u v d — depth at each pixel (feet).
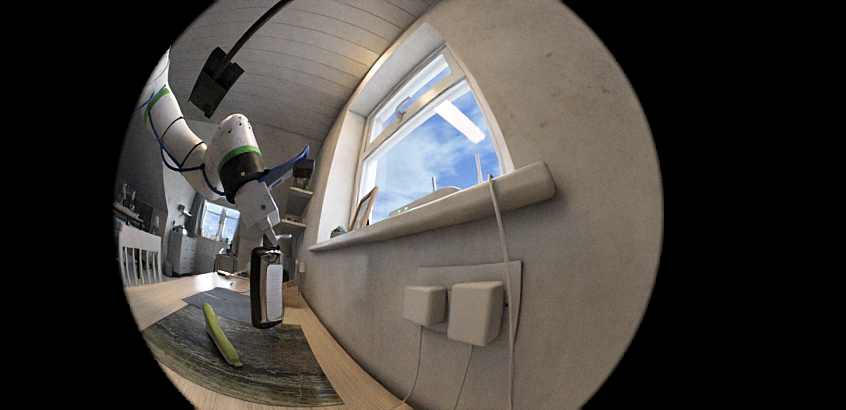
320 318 1.979
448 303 0.586
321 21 1.868
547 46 0.265
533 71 0.393
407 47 2.165
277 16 1.319
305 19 1.696
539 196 0.386
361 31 2.302
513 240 0.476
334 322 1.545
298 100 4.226
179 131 0.494
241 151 0.734
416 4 1.536
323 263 2.222
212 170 0.764
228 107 3.617
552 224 0.367
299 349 0.946
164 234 3.683
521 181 0.391
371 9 1.715
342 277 1.569
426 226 0.756
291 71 3.140
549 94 0.355
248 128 0.836
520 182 0.393
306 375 0.630
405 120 2.396
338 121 4.519
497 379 0.314
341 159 3.435
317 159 6.282
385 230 0.925
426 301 0.563
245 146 0.763
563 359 0.167
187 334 0.321
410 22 2.038
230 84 0.447
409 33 1.953
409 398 0.549
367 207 2.012
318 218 3.105
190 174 0.677
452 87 1.680
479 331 0.357
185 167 0.625
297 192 4.517
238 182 0.721
